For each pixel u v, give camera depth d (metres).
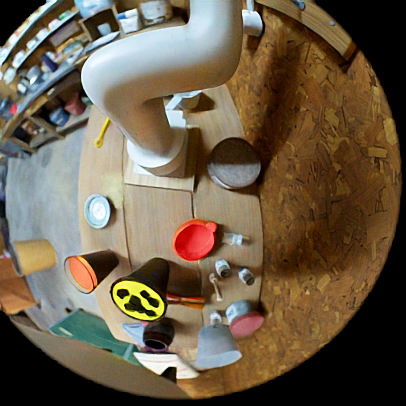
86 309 0.908
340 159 0.083
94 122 0.421
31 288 0.820
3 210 1.269
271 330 0.138
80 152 1.331
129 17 0.401
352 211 0.062
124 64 0.081
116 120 0.143
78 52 0.582
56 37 0.371
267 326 0.164
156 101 0.159
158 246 0.320
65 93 1.187
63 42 0.490
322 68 0.061
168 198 0.343
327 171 0.109
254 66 0.215
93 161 0.385
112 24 0.546
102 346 0.387
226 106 0.388
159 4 0.365
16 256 0.470
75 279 0.188
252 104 0.287
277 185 0.244
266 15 0.078
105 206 0.342
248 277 0.231
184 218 0.330
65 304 0.907
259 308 0.247
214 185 0.341
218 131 0.371
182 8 0.520
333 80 0.054
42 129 1.132
